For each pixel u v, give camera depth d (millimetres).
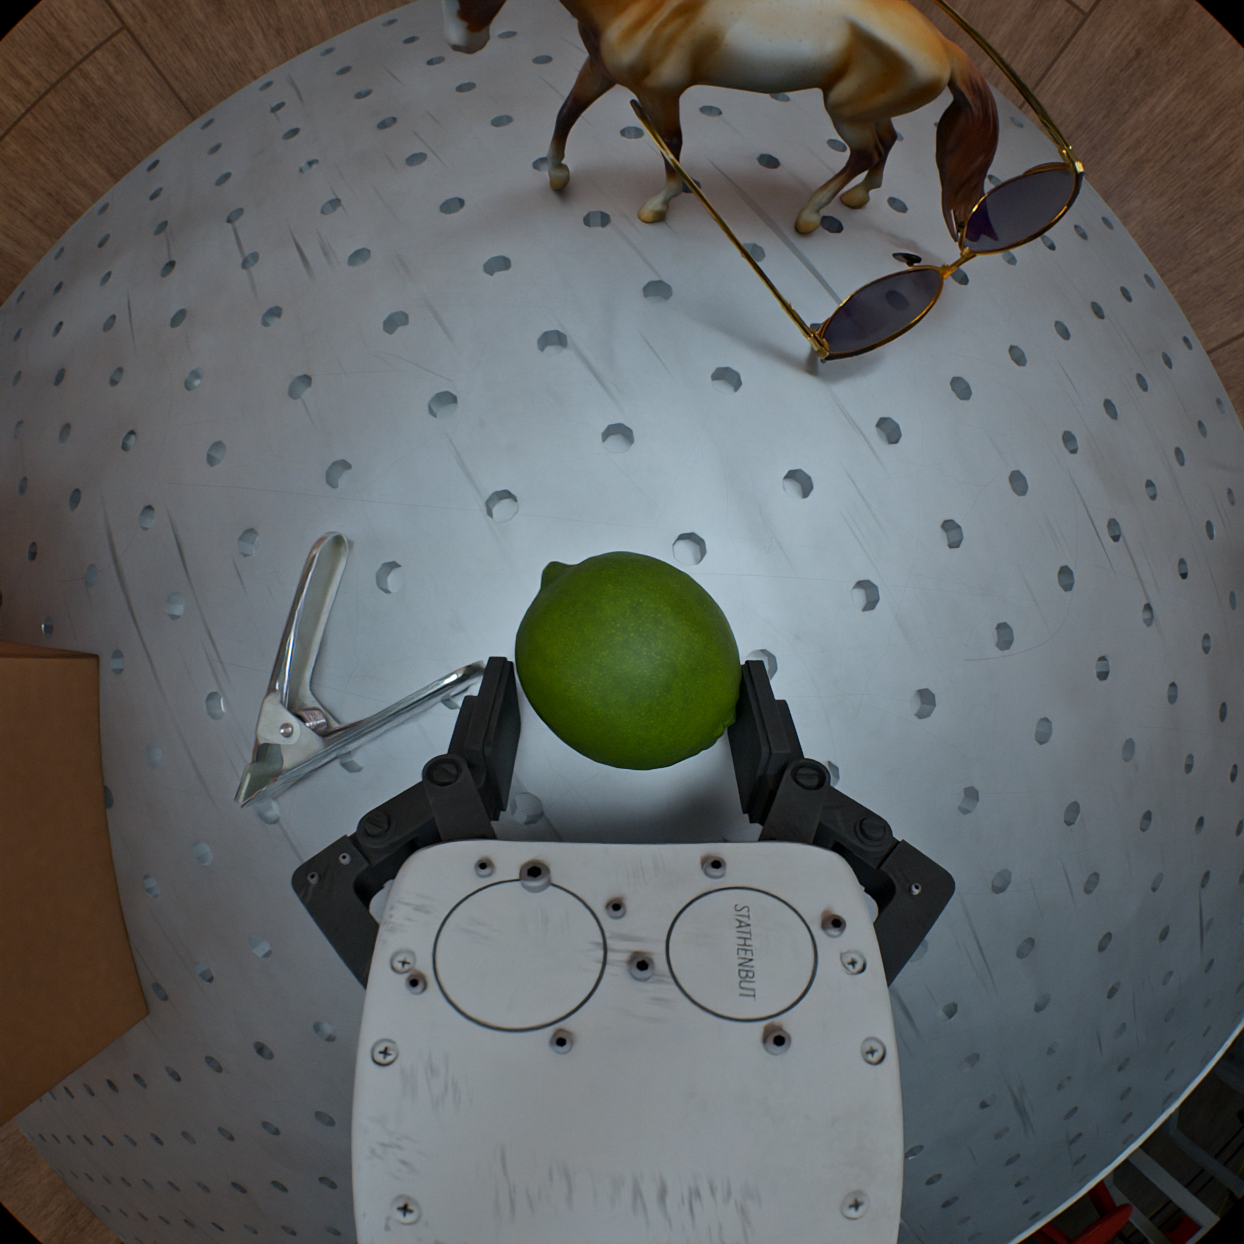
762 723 145
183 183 211
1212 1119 869
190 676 197
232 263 207
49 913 140
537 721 198
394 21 224
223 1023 187
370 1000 77
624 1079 66
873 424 206
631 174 211
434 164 211
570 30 219
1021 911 196
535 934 89
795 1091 64
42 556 198
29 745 147
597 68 139
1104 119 170
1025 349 210
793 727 153
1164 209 179
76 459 201
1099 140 187
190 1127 181
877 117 134
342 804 195
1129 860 197
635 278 208
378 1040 71
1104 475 207
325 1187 181
